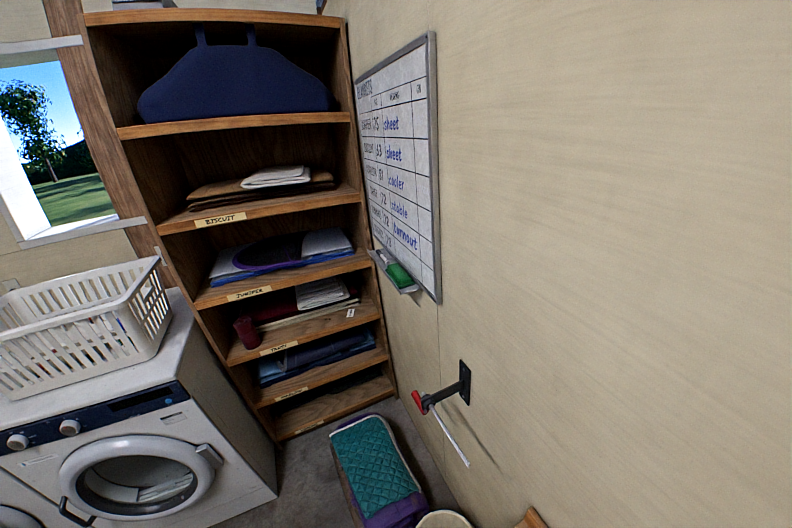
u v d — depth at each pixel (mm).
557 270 361
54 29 669
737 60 156
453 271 626
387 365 1682
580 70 259
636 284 270
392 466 1191
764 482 191
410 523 1097
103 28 563
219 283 1043
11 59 651
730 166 179
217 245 1326
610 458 350
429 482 1331
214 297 972
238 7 988
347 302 1441
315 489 1268
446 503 1242
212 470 907
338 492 1264
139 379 710
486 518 910
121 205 1035
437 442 1219
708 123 184
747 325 192
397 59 571
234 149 1207
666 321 251
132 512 770
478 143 433
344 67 904
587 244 311
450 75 447
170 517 905
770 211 165
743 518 208
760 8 135
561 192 323
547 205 347
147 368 752
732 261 193
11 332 495
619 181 259
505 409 578
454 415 892
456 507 1226
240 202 1037
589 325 336
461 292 618
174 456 784
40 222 940
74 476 607
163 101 698
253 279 1103
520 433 548
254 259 1161
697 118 189
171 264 849
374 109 777
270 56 803
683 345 241
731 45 156
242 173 1267
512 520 707
